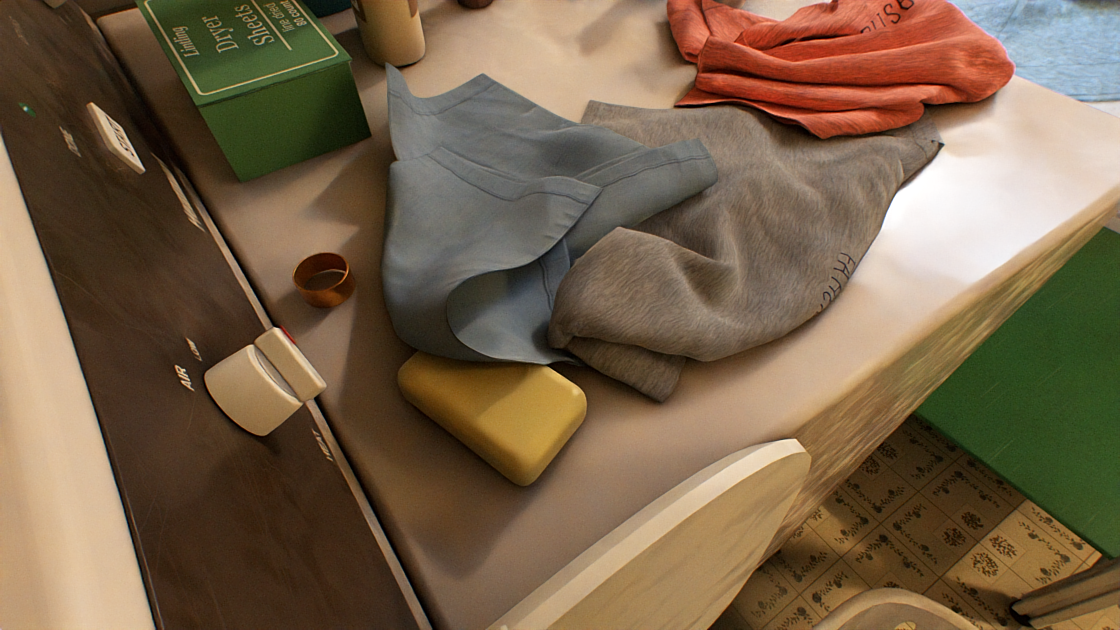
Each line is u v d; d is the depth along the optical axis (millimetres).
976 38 465
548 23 587
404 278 365
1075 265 1279
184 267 307
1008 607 1121
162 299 256
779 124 465
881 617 931
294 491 236
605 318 325
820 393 335
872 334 357
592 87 521
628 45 558
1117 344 1165
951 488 1247
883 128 454
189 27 465
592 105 501
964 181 431
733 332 338
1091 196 417
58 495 141
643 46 556
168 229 329
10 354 163
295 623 179
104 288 221
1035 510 1221
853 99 460
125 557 143
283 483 232
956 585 1142
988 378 1128
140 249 275
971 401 1102
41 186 238
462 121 494
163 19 472
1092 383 1118
